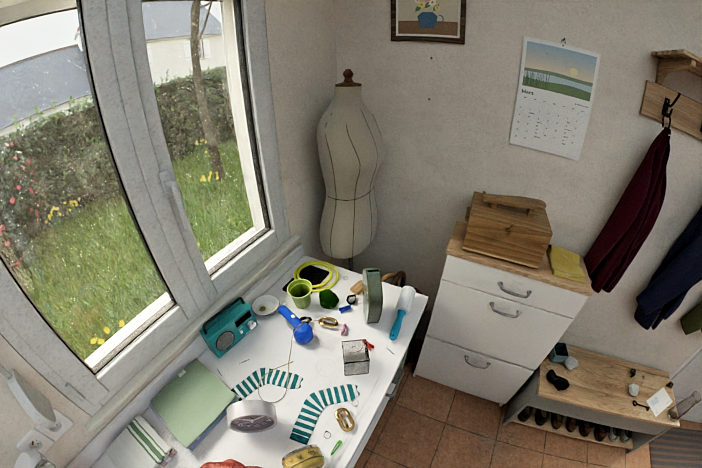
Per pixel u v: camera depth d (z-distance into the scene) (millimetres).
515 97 859
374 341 904
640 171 649
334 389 760
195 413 638
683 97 459
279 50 823
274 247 1125
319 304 1050
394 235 1489
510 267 954
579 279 862
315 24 925
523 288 965
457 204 1218
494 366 1249
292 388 764
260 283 1066
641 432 805
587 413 957
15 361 323
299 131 1062
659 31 415
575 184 888
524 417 1222
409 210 1365
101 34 346
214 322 838
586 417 971
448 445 1270
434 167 1185
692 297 705
